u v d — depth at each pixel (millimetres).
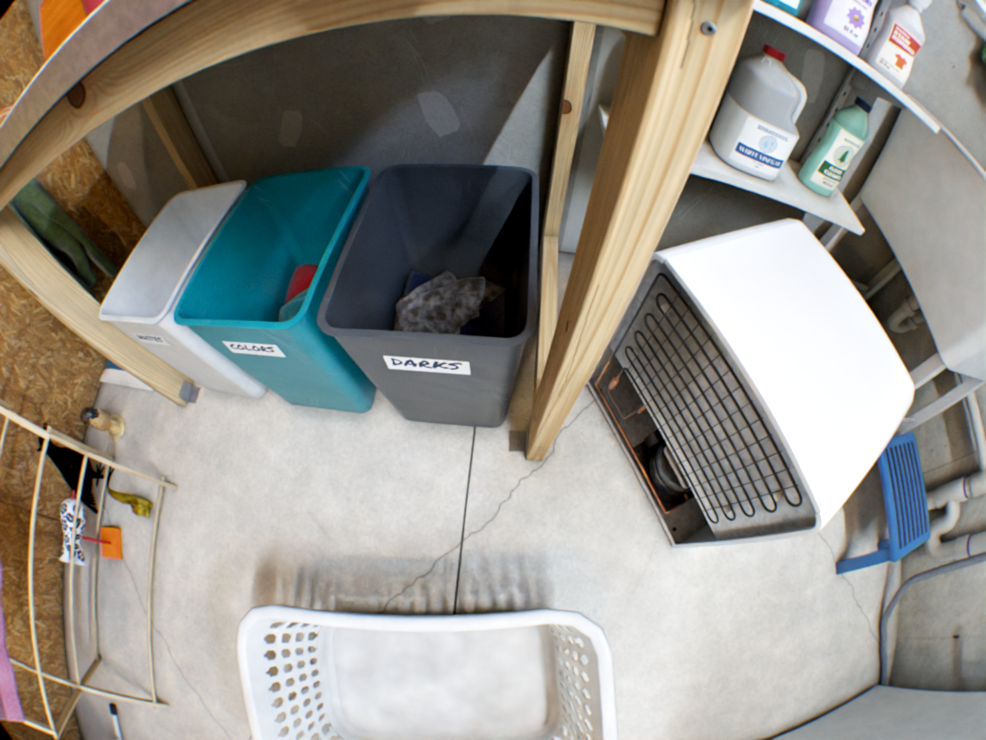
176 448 803
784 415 386
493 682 620
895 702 320
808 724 463
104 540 614
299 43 519
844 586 674
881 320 953
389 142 794
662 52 121
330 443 847
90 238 706
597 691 422
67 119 100
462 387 642
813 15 271
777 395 398
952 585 408
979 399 473
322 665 584
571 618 466
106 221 764
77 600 503
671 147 168
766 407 395
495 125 747
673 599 707
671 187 193
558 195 821
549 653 649
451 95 678
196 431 831
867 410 391
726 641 649
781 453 412
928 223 393
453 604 702
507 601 709
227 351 589
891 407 394
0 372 368
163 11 63
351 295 570
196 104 593
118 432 782
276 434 847
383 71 615
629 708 588
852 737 301
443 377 606
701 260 488
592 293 295
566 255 1126
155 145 667
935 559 499
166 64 108
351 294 570
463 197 705
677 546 731
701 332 504
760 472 445
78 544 475
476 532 775
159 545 673
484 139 784
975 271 283
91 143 552
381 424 874
